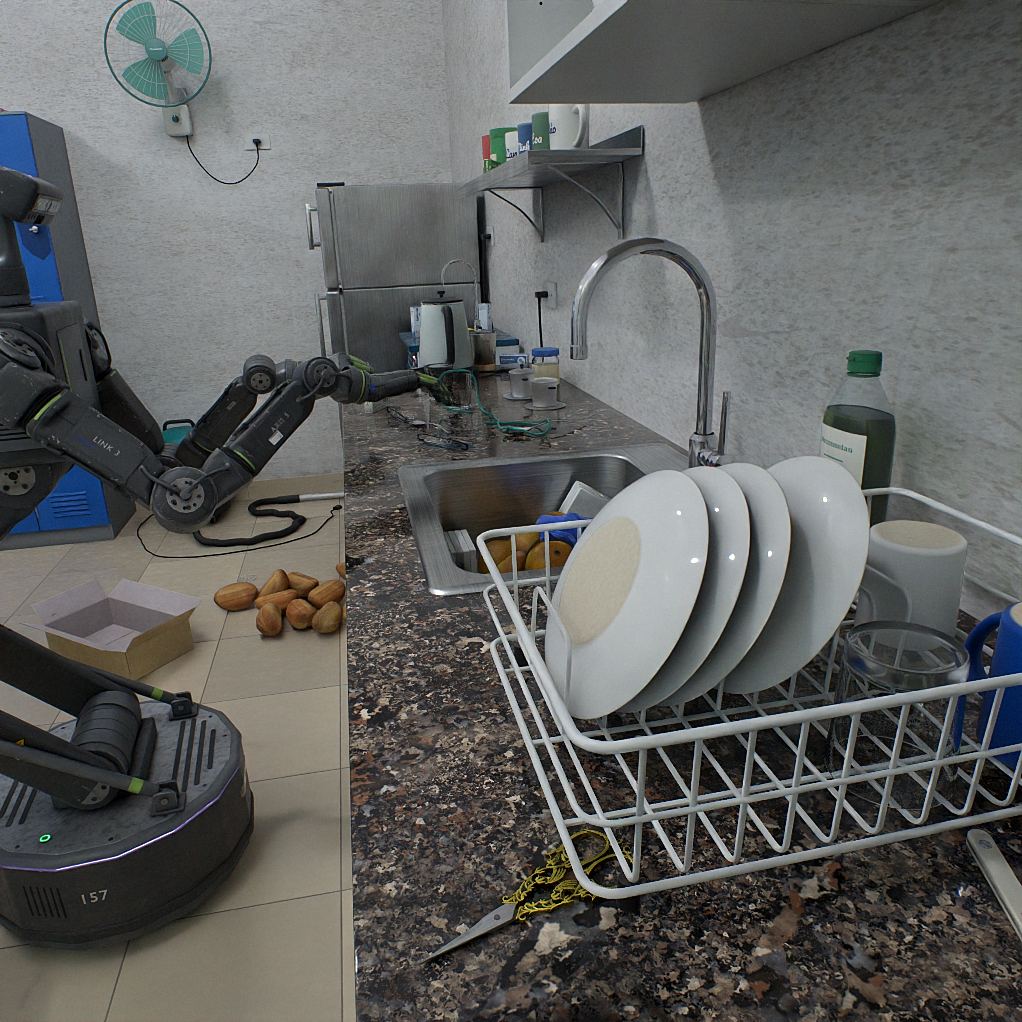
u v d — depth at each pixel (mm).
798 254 984
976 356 718
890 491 739
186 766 1553
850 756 418
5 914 1397
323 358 1275
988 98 672
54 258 3162
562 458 1358
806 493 579
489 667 698
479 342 2298
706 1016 375
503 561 1106
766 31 791
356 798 537
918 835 452
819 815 503
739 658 510
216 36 3406
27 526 3460
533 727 608
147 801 1458
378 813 522
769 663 546
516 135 1840
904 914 426
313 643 2553
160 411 3851
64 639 2466
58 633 2392
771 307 1060
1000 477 704
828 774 510
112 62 3358
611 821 400
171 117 3397
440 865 475
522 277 2512
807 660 526
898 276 809
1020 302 663
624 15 718
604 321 1757
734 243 1141
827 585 526
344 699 2227
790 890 446
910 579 620
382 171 3716
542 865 472
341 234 2903
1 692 2326
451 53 3427
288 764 1952
